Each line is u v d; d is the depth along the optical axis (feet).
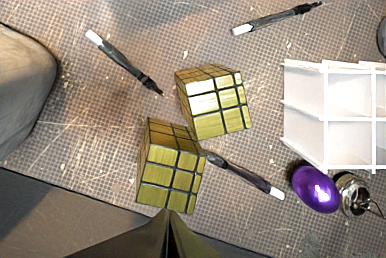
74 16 0.738
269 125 0.763
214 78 0.569
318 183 0.653
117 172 0.731
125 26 0.746
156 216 0.221
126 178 0.732
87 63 0.736
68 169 0.723
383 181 0.778
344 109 0.674
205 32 0.760
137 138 0.737
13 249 0.498
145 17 0.751
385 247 0.772
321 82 0.610
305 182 0.672
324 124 0.597
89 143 0.729
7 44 0.547
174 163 0.556
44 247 0.525
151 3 0.753
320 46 0.781
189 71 0.710
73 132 0.727
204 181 0.745
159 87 0.746
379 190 0.777
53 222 0.593
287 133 0.744
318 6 0.785
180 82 0.629
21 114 0.539
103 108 0.734
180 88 0.669
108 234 0.617
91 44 0.739
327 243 0.761
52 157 0.721
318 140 0.615
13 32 0.656
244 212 0.749
